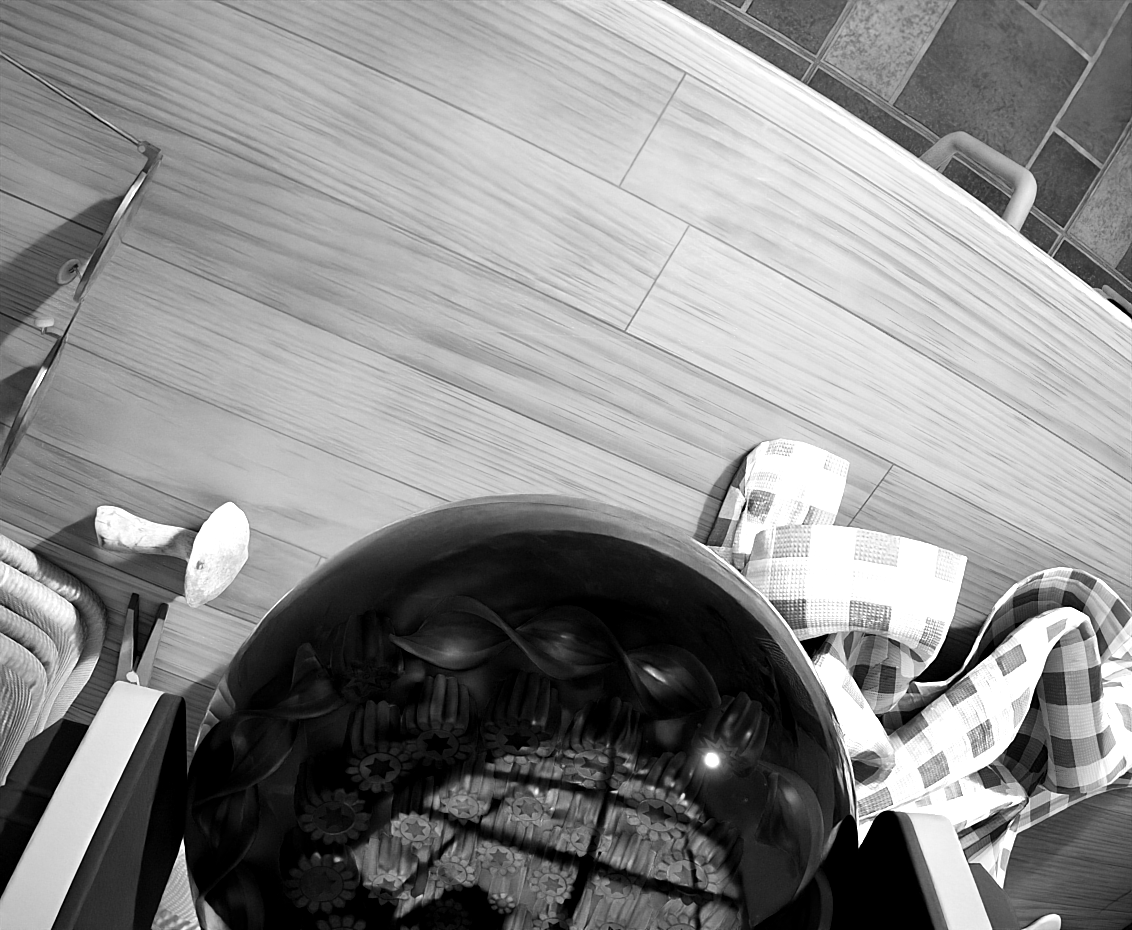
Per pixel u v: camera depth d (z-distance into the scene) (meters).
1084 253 1.357
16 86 0.284
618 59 0.304
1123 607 0.385
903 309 0.355
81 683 0.391
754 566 0.369
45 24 0.276
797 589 0.357
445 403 0.356
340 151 0.309
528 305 0.341
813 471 0.382
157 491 0.361
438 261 0.331
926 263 0.347
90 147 0.298
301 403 0.350
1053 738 0.409
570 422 0.364
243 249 0.321
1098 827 0.536
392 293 0.334
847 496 0.392
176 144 0.302
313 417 0.353
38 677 0.339
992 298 0.356
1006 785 0.415
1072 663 0.397
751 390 0.365
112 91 0.290
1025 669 0.381
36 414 0.341
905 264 0.346
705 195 0.328
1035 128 1.258
